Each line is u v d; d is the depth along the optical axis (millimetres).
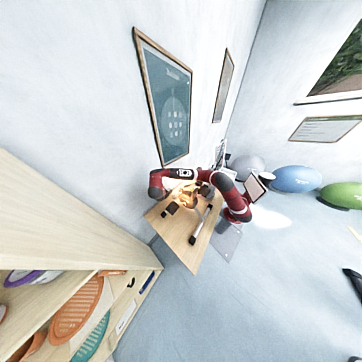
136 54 356
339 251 1003
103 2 257
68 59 247
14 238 123
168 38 426
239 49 1096
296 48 1220
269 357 578
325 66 1229
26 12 190
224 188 439
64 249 172
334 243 1067
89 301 375
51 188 268
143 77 396
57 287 211
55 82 244
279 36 1250
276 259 972
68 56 245
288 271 893
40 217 175
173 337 646
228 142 2403
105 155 400
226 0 628
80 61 263
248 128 1985
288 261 954
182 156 932
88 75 283
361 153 1315
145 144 543
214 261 983
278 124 1677
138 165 560
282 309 719
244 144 2192
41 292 206
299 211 1443
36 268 133
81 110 298
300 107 1436
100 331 473
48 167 288
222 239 1150
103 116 347
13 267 115
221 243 1113
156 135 564
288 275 871
